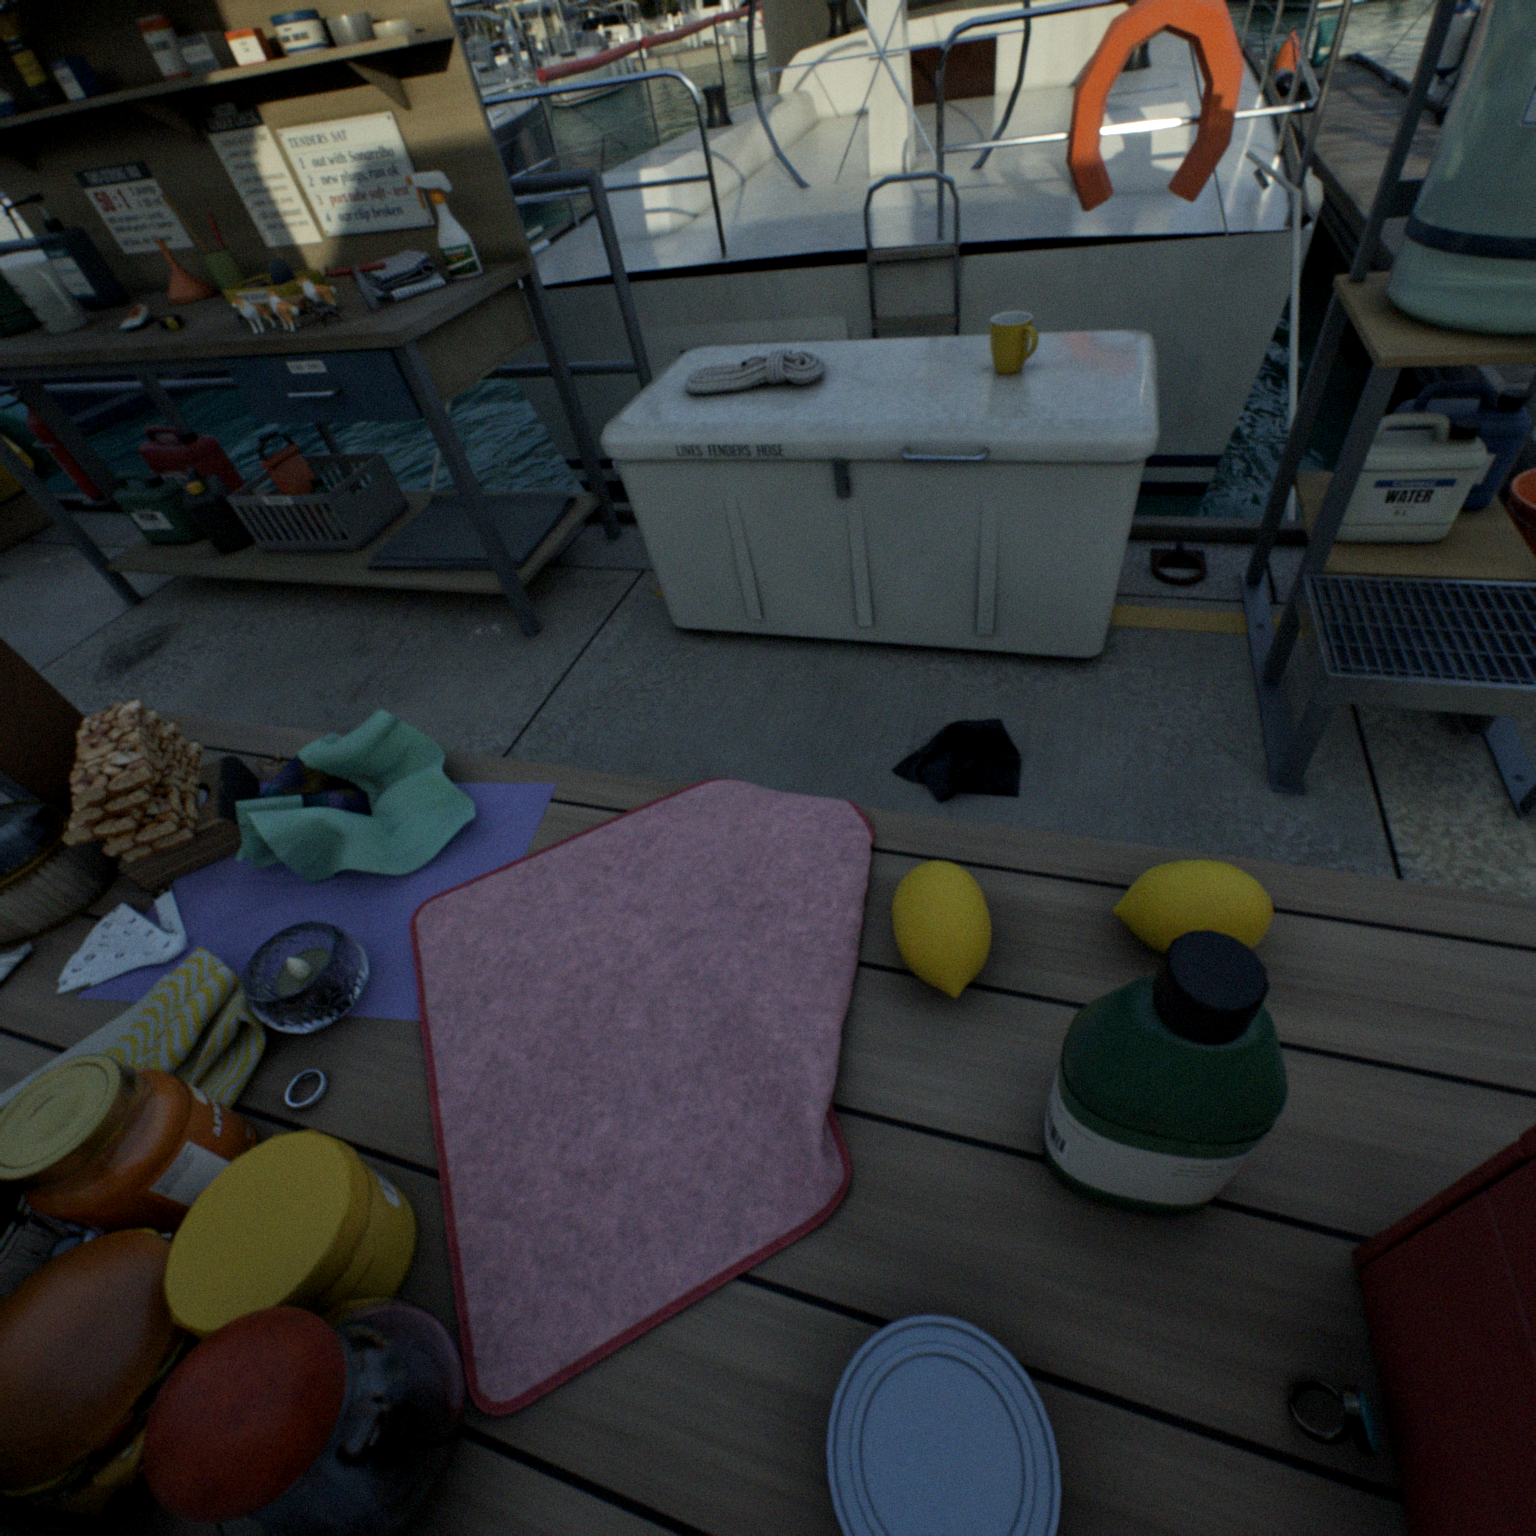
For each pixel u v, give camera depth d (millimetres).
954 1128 417
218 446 2786
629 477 1879
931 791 1702
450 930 551
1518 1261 244
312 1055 498
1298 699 1752
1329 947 460
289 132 2027
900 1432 302
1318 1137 391
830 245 2975
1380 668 1370
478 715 2103
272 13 1851
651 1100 447
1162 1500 309
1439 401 1611
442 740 2048
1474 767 1559
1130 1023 285
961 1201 392
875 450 1637
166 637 2643
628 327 2275
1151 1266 363
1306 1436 317
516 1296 386
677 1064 459
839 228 3151
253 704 2286
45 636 2765
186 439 2710
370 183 2060
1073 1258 369
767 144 4539
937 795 1681
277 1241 349
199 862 625
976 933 449
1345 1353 333
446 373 1936
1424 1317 292
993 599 1835
